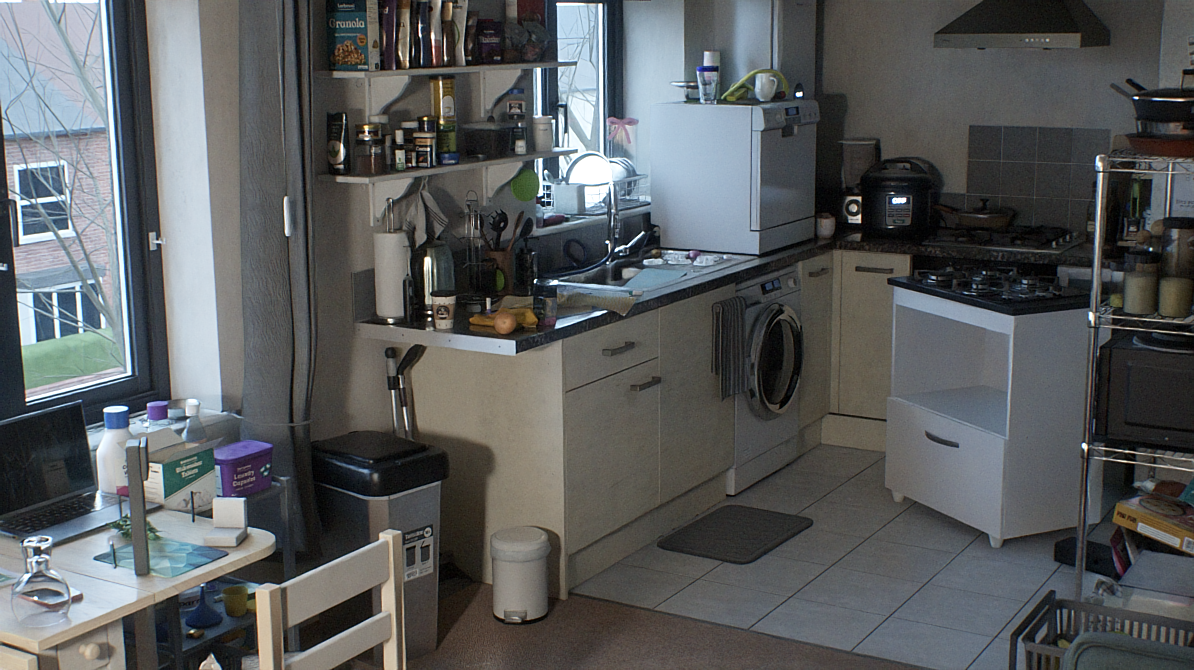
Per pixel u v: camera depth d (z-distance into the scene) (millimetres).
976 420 5614
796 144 6413
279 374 4438
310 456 4513
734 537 5605
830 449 6774
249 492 3840
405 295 4861
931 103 6959
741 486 6119
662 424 5499
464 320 4947
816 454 6699
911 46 6961
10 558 3255
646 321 5327
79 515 3496
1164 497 4726
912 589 5107
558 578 5040
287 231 4340
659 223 6420
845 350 6736
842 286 6691
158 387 4524
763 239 6228
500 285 5330
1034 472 5452
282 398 4447
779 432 6374
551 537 5025
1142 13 6425
